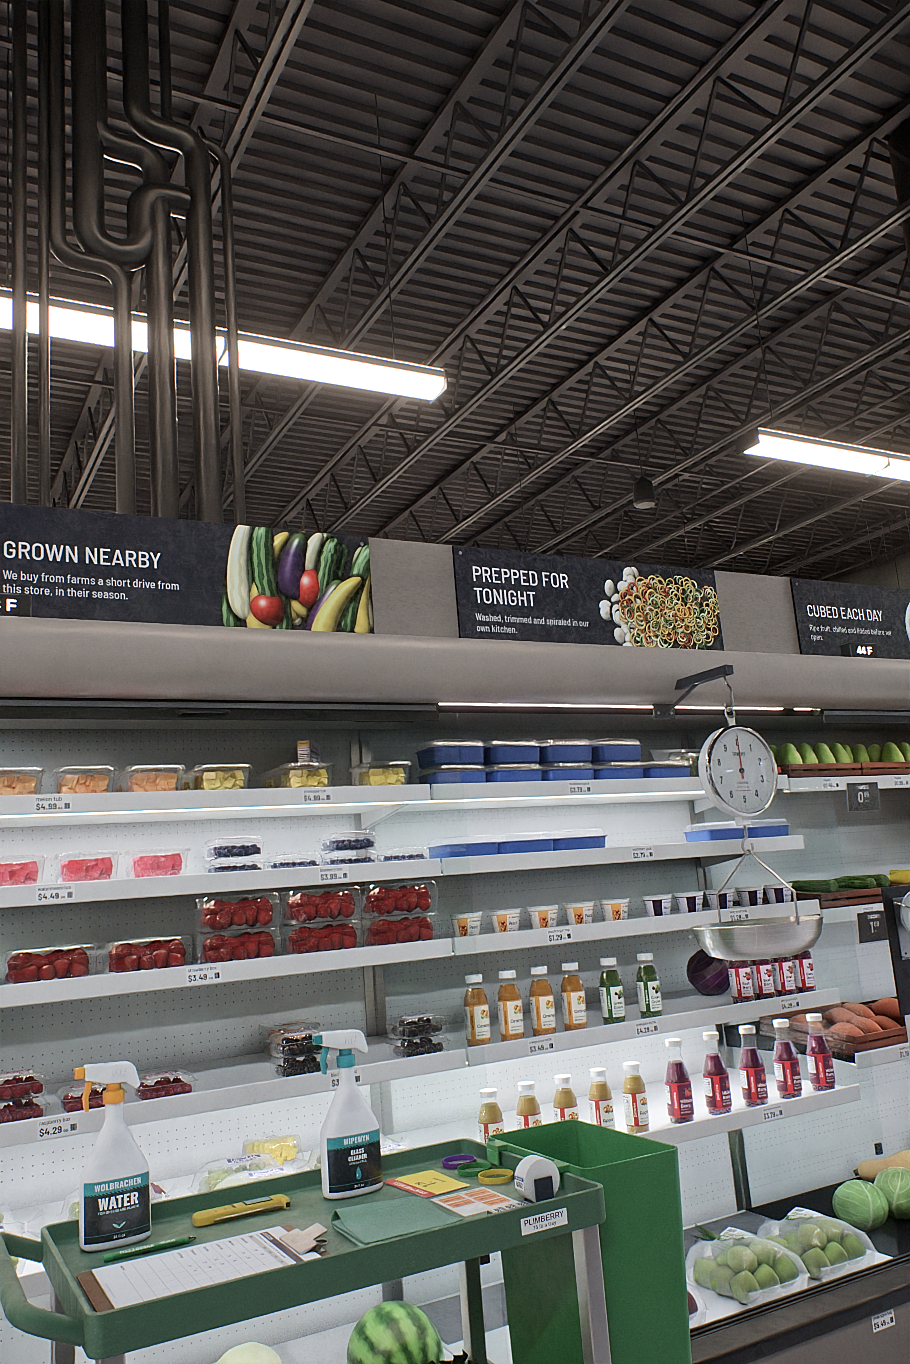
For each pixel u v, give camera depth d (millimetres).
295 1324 2633
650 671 2706
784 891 3083
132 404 3327
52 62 3430
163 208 3493
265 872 2360
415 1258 1460
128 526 2413
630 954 3331
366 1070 2320
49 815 2347
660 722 3402
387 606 2699
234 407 3496
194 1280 1426
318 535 2637
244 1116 2677
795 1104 2829
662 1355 1691
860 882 3262
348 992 2872
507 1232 1531
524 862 2681
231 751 2855
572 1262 1714
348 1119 1805
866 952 3815
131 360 3356
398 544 2752
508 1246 1528
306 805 2474
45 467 3143
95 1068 1659
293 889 2858
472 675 2457
